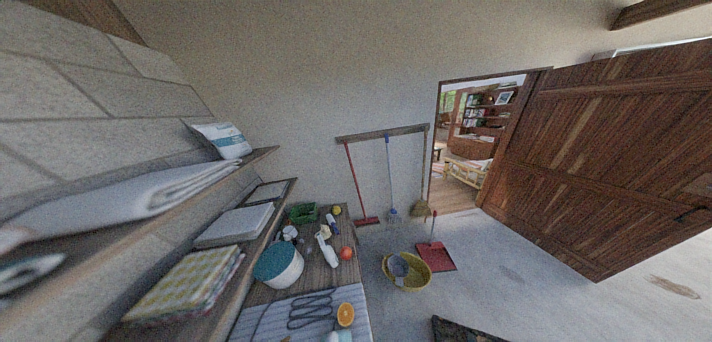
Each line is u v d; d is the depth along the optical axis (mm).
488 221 1620
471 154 3074
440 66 849
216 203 677
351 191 1276
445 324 865
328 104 869
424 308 1016
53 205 277
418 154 1168
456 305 1008
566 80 884
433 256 1340
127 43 521
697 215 636
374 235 1650
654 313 859
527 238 1357
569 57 931
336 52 743
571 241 1068
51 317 282
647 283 983
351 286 656
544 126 1034
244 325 578
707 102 570
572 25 836
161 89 587
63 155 341
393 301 1075
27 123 312
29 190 295
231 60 700
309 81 792
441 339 811
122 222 273
